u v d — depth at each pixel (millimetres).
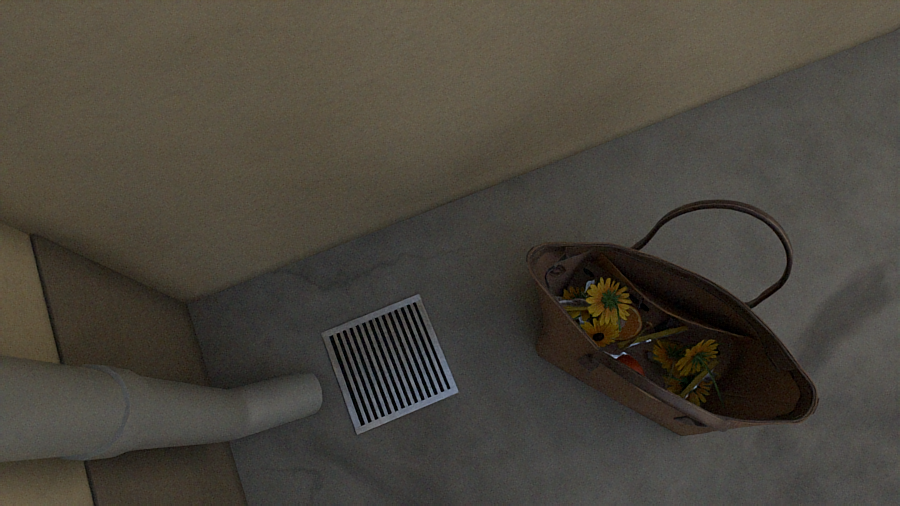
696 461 1078
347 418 1100
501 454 1083
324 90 685
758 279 1165
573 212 1202
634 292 1157
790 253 777
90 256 830
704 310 1077
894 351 1128
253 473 1076
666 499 1062
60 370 500
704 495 1063
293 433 1093
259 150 749
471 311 1151
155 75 559
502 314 1149
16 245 687
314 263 1177
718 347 1129
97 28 485
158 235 852
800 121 1253
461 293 1160
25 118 545
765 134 1245
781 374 948
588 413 1101
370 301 1156
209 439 824
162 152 673
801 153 1234
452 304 1154
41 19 457
